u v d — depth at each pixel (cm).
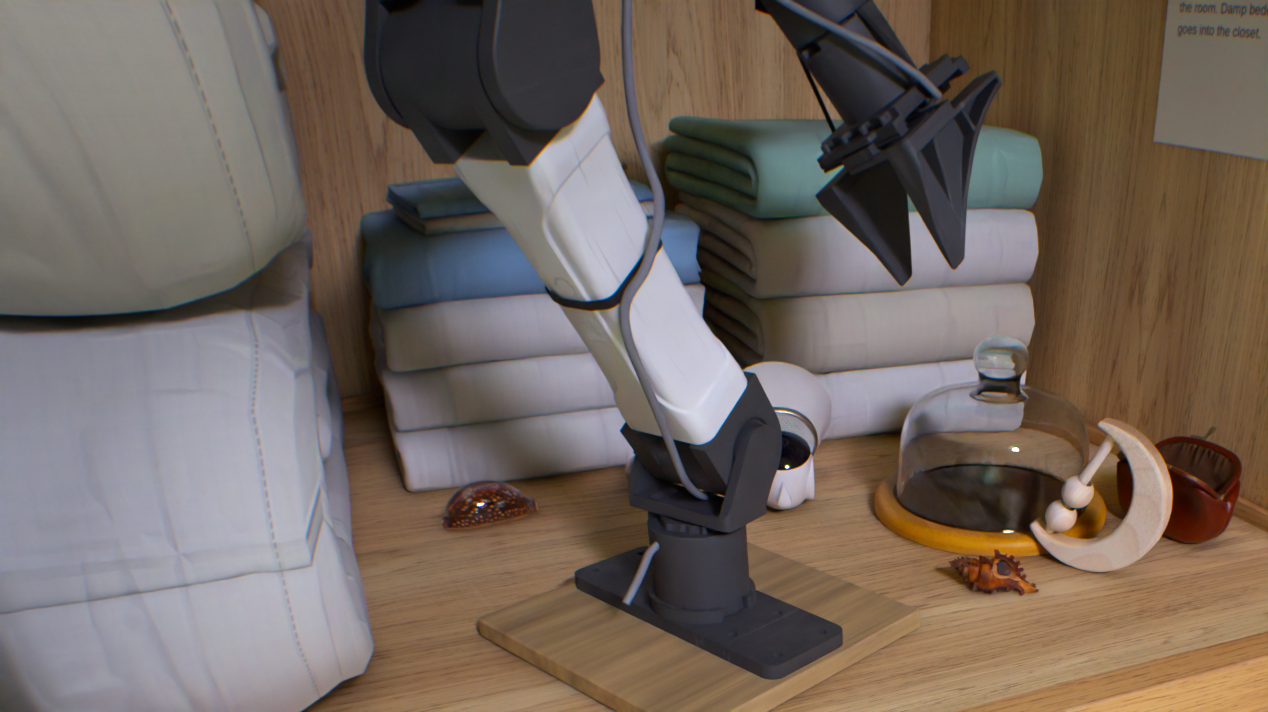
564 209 48.1
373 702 63.0
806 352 99.5
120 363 47.0
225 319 51.8
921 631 73.4
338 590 53.2
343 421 108.5
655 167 114.6
